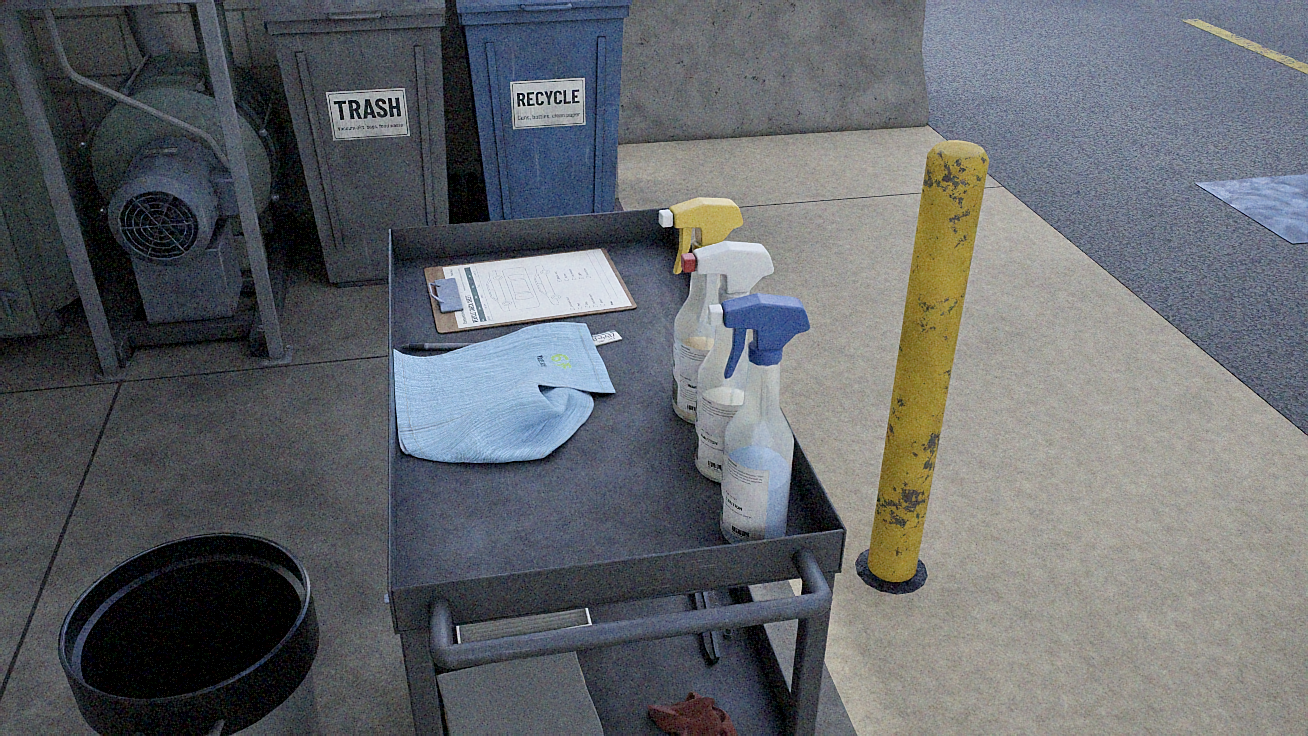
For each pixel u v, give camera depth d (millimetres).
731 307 1135
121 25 3746
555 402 1474
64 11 3689
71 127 3887
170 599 2045
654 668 1617
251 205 3108
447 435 1434
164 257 3288
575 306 1763
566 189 3736
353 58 3348
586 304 1769
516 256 1924
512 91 3503
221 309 3436
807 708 1366
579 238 1954
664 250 1947
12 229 3156
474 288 1814
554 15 3378
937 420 2306
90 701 1729
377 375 3305
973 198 2036
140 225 3156
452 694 1494
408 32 3337
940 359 2216
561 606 1188
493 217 3742
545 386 1538
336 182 3561
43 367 3336
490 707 1473
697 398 1351
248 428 3067
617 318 1737
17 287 3219
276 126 3757
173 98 3390
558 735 1435
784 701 1532
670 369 1608
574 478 1387
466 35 3376
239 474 2889
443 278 1845
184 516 2742
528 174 3677
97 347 3240
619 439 1459
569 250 1946
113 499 2798
